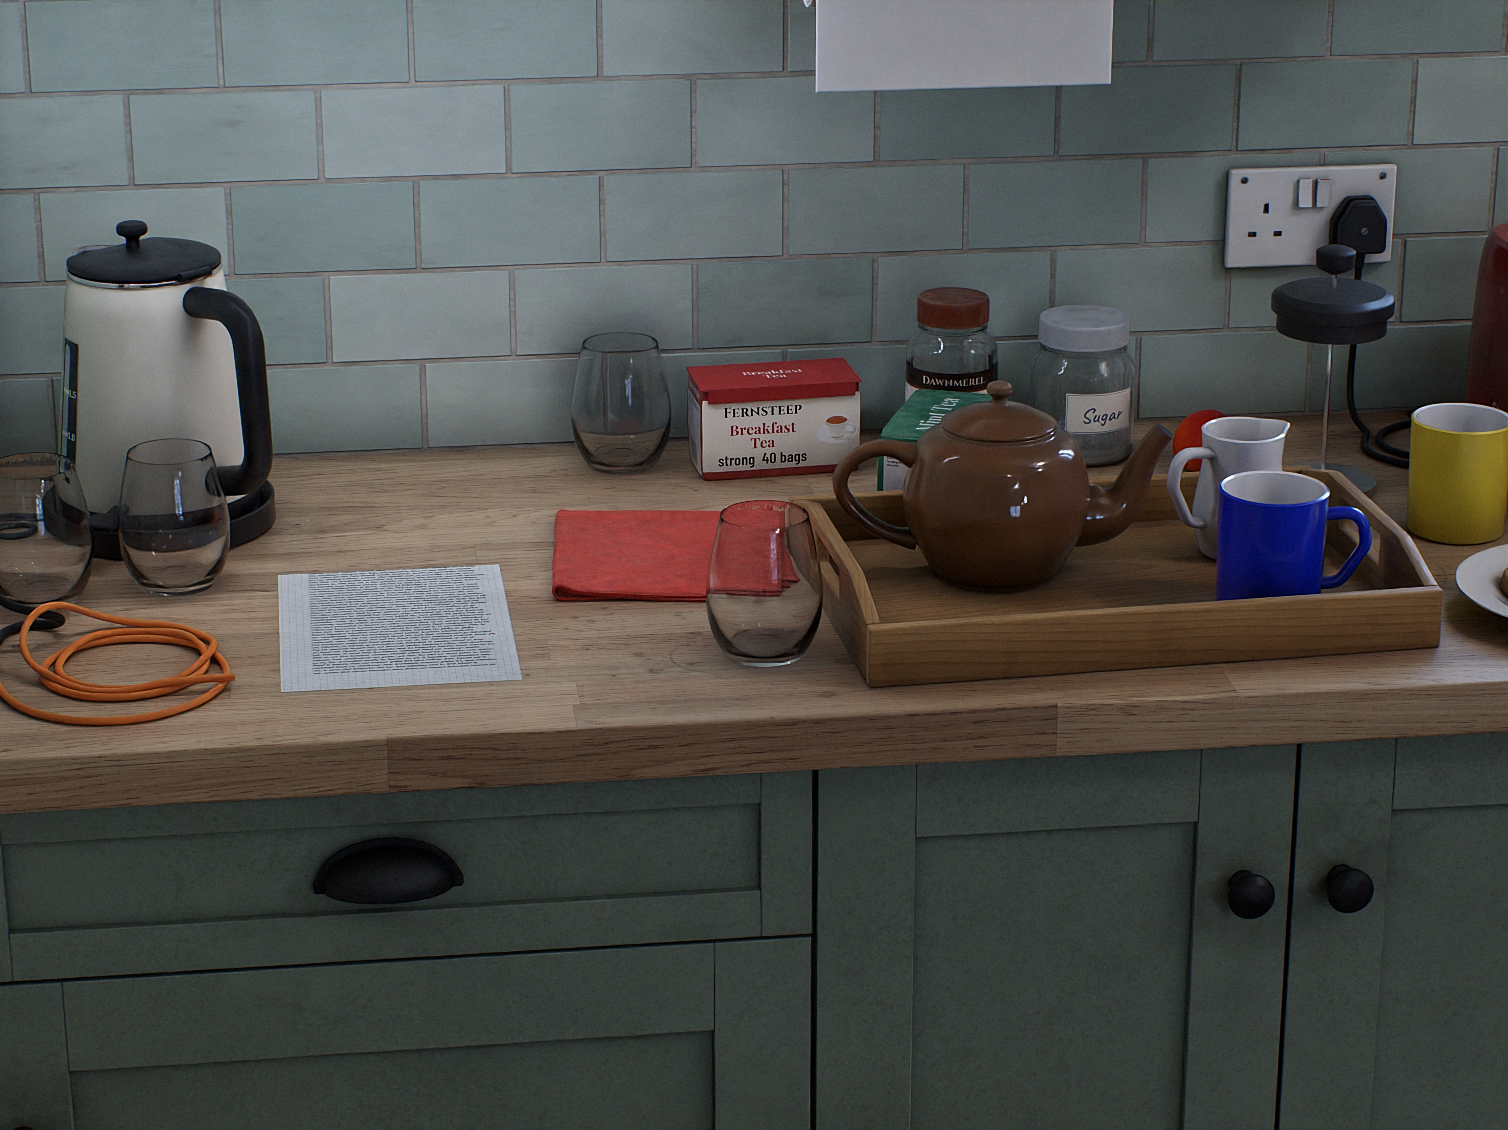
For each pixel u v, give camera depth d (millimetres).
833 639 2456
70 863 2336
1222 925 2464
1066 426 2809
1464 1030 2530
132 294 2569
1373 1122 2547
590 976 2410
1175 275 2898
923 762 2343
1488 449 2615
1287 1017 2497
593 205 2809
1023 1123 2507
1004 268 2875
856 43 2538
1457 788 2451
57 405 2806
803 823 2391
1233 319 2919
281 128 2753
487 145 2780
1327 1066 2516
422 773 2296
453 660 2417
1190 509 2674
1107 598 2509
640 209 2816
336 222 2785
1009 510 2473
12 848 2327
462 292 2820
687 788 2370
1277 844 2447
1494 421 2668
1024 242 2870
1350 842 2454
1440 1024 2526
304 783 2287
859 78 2547
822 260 2851
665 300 2845
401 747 2287
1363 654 2428
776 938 2421
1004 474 2471
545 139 2784
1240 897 2422
